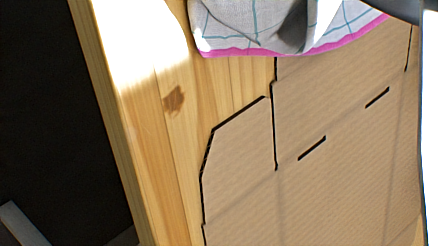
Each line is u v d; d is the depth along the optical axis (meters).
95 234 1.420
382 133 0.448
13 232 1.141
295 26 0.293
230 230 0.360
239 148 0.329
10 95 1.096
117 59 0.246
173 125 0.288
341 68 0.366
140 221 0.320
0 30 1.027
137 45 0.250
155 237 0.317
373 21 0.341
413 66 0.435
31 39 1.076
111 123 0.276
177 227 0.326
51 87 1.151
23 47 1.072
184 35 0.266
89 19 0.234
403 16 0.054
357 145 0.428
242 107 0.319
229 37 0.284
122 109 0.260
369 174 0.465
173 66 0.270
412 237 0.608
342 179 0.436
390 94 0.429
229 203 0.346
